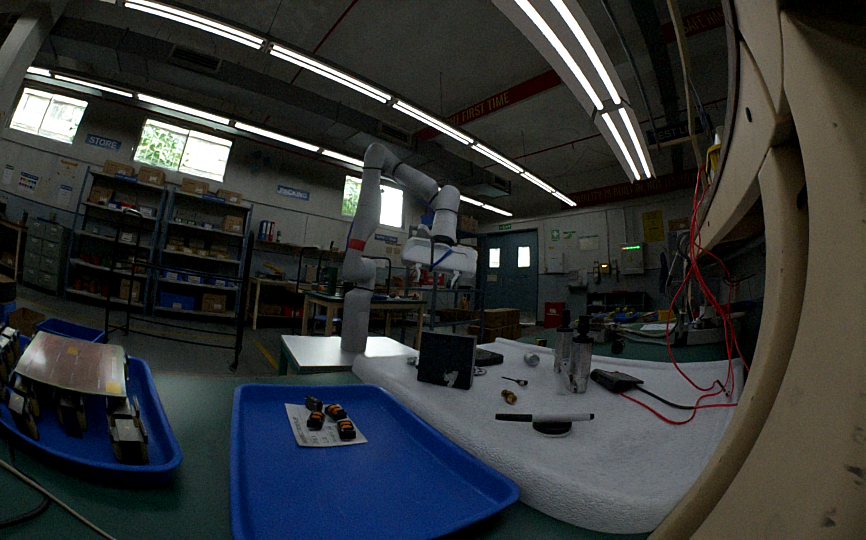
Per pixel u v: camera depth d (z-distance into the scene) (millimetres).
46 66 1911
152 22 2487
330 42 2959
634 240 4348
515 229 6751
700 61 1887
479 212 7795
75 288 2599
